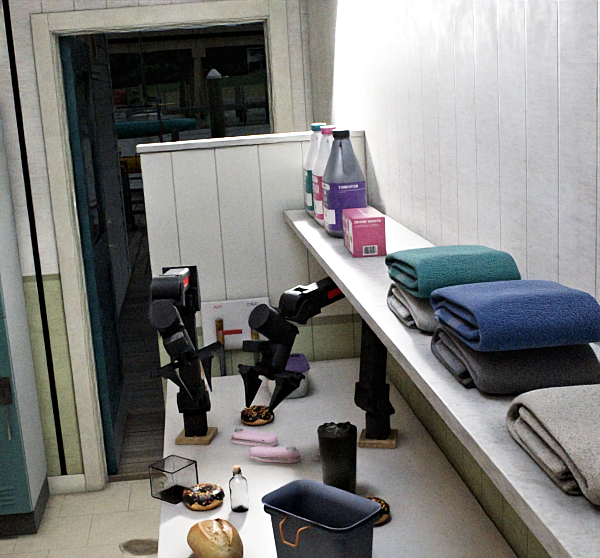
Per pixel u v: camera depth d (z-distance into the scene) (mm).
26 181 4015
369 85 2757
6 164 3966
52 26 3869
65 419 4269
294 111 4032
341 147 2318
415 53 2182
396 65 2387
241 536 1894
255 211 2931
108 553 3741
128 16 3882
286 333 2065
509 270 1404
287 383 2043
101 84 8119
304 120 4044
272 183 2915
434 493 2025
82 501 4245
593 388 961
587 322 1107
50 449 4296
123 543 3817
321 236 2391
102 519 4049
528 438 942
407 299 1468
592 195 1280
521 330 1099
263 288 2989
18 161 3993
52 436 4282
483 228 1784
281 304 2108
